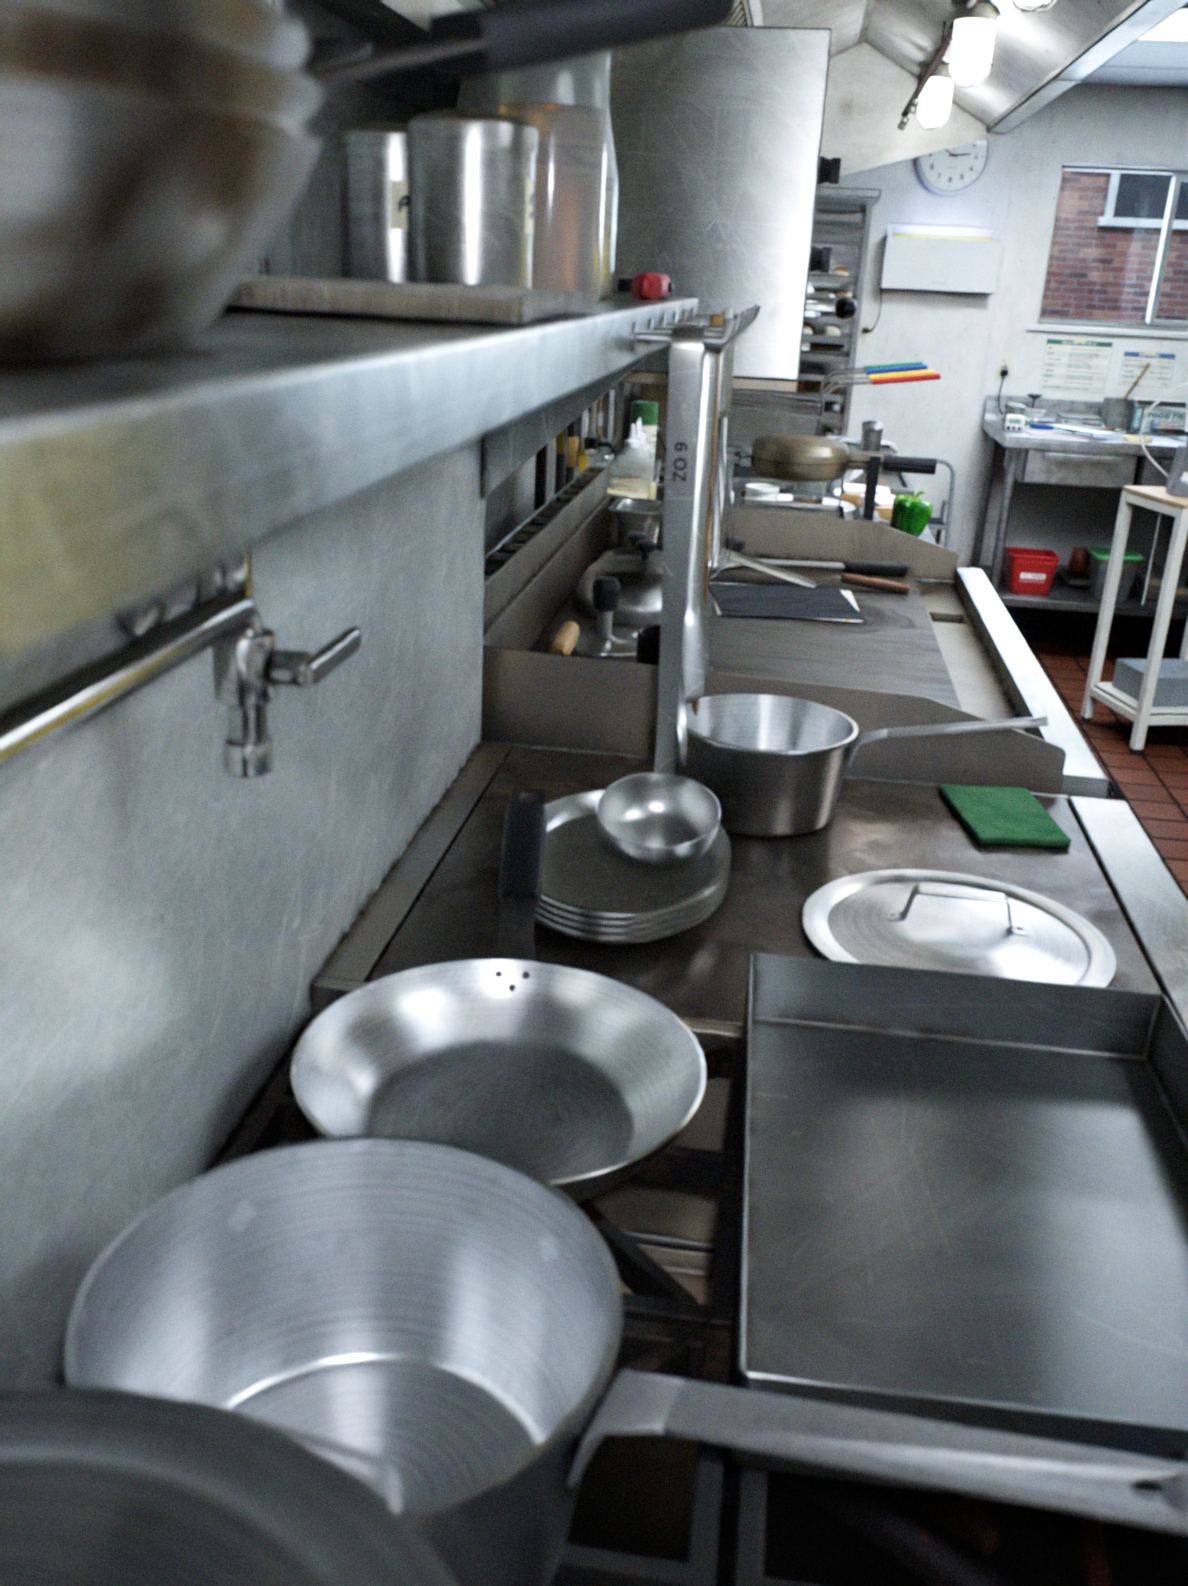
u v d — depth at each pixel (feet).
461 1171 2.178
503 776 4.924
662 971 3.610
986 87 13.171
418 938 3.719
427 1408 2.183
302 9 4.204
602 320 2.433
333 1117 2.818
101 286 0.849
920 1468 1.524
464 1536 1.602
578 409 4.716
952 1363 2.333
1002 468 20.142
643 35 1.312
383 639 3.816
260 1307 2.182
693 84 4.998
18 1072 2.081
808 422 12.599
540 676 5.340
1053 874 4.333
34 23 0.712
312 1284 2.221
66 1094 2.239
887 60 14.923
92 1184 2.364
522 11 1.220
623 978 3.564
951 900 3.996
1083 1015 3.273
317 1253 2.212
